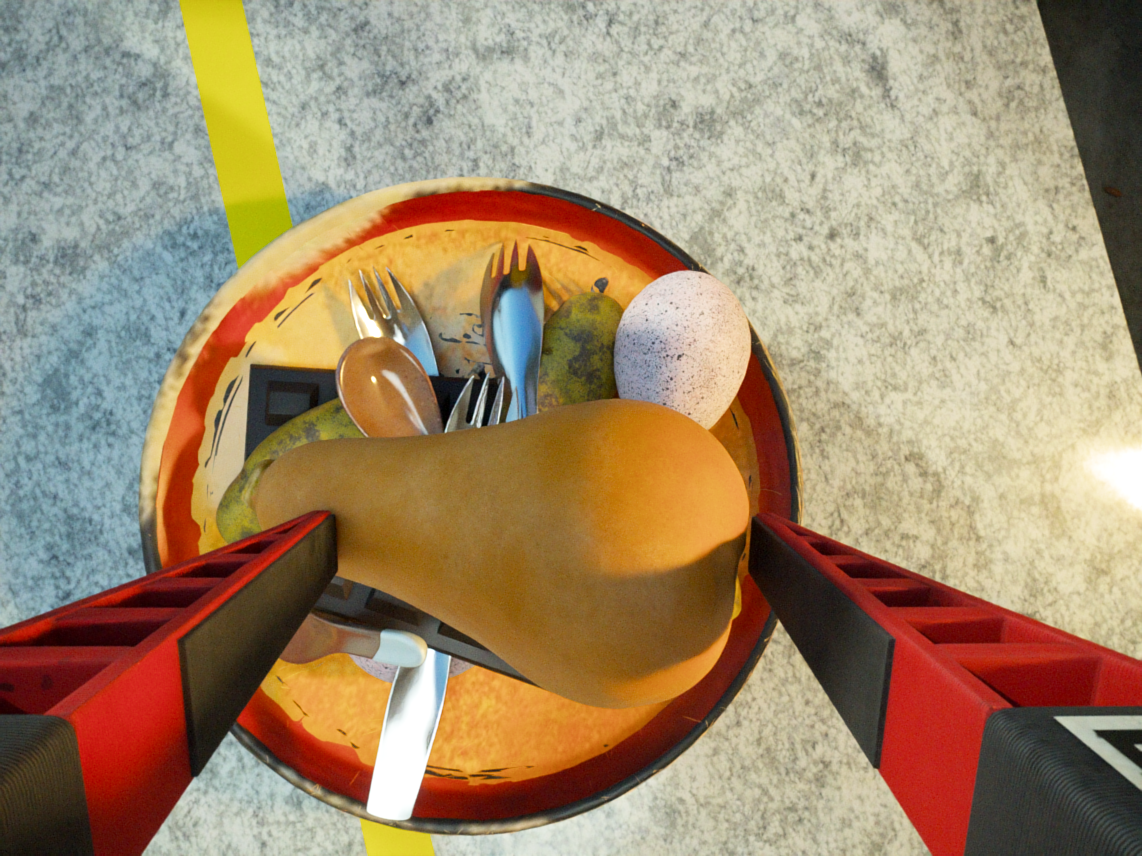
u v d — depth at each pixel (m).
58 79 0.354
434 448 0.146
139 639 0.089
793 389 0.361
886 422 0.362
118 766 0.073
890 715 0.089
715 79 0.370
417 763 0.262
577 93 0.366
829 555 0.119
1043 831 0.062
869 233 0.368
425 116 0.361
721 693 0.298
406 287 0.324
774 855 0.346
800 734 0.350
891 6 0.377
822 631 0.109
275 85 0.359
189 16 0.359
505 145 0.362
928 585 0.105
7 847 0.058
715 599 0.126
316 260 0.310
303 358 0.319
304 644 0.290
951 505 0.361
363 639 0.242
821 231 0.367
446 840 0.339
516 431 0.141
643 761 0.296
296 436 0.277
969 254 0.370
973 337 0.368
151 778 0.079
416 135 0.360
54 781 0.063
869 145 0.371
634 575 0.117
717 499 0.130
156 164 0.353
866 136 0.372
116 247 0.350
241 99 0.357
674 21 0.371
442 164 0.360
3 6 0.355
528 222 0.318
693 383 0.265
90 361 0.346
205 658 0.089
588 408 0.140
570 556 0.120
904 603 0.105
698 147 0.367
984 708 0.070
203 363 0.301
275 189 0.355
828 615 0.107
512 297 0.296
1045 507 0.364
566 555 0.120
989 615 0.094
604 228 0.313
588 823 0.343
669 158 0.366
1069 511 0.364
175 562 0.295
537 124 0.364
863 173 0.370
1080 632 0.360
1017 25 0.380
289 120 0.358
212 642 0.091
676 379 0.265
